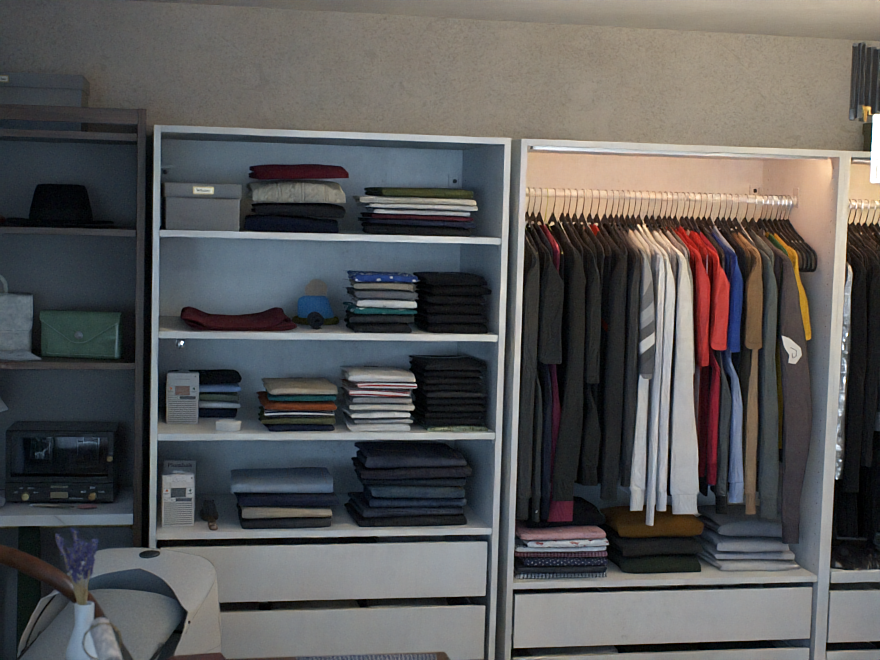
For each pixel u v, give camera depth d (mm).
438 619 4415
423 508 4422
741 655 4619
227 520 4417
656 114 5002
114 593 3786
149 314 4728
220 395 4545
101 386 4686
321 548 4325
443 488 4404
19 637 4429
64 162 4603
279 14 4726
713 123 5044
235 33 4704
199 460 4784
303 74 4757
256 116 4740
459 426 4399
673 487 4516
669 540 4632
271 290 4782
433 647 4419
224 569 4274
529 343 4399
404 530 4364
